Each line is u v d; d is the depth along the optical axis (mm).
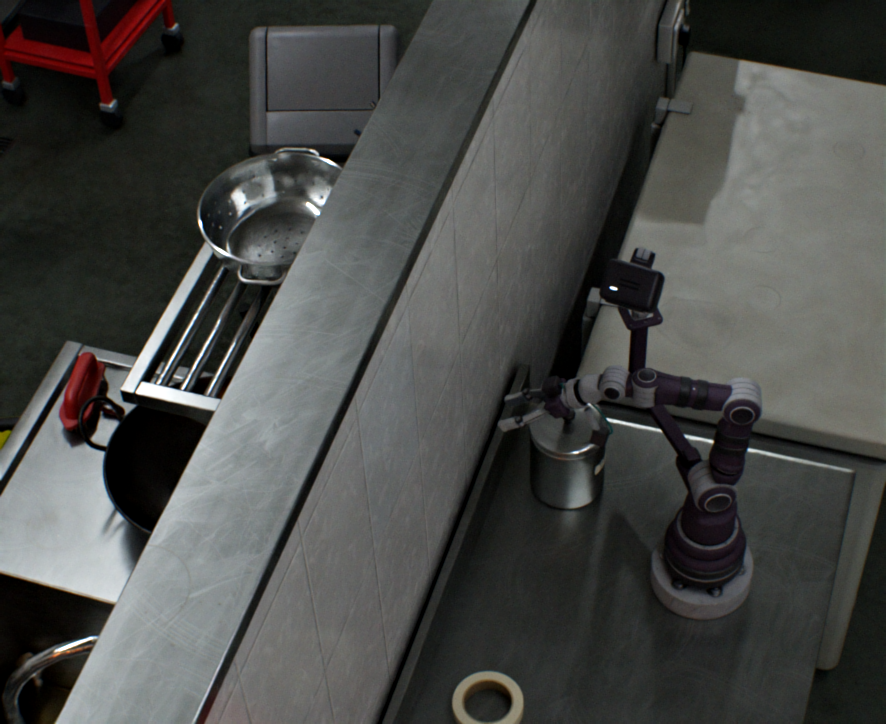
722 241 3389
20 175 4909
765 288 3297
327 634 2218
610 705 2694
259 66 3933
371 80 3923
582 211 3422
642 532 2920
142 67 5225
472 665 2754
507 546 2911
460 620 2814
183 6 5432
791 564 2862
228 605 1843
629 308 2714
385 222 2238
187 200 4804
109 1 4931
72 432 3117
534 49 2703
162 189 4840
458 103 2396
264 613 1941
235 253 2621
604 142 3512
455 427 2702
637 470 3011
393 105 2399
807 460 3010
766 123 3627
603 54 3302
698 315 3256
